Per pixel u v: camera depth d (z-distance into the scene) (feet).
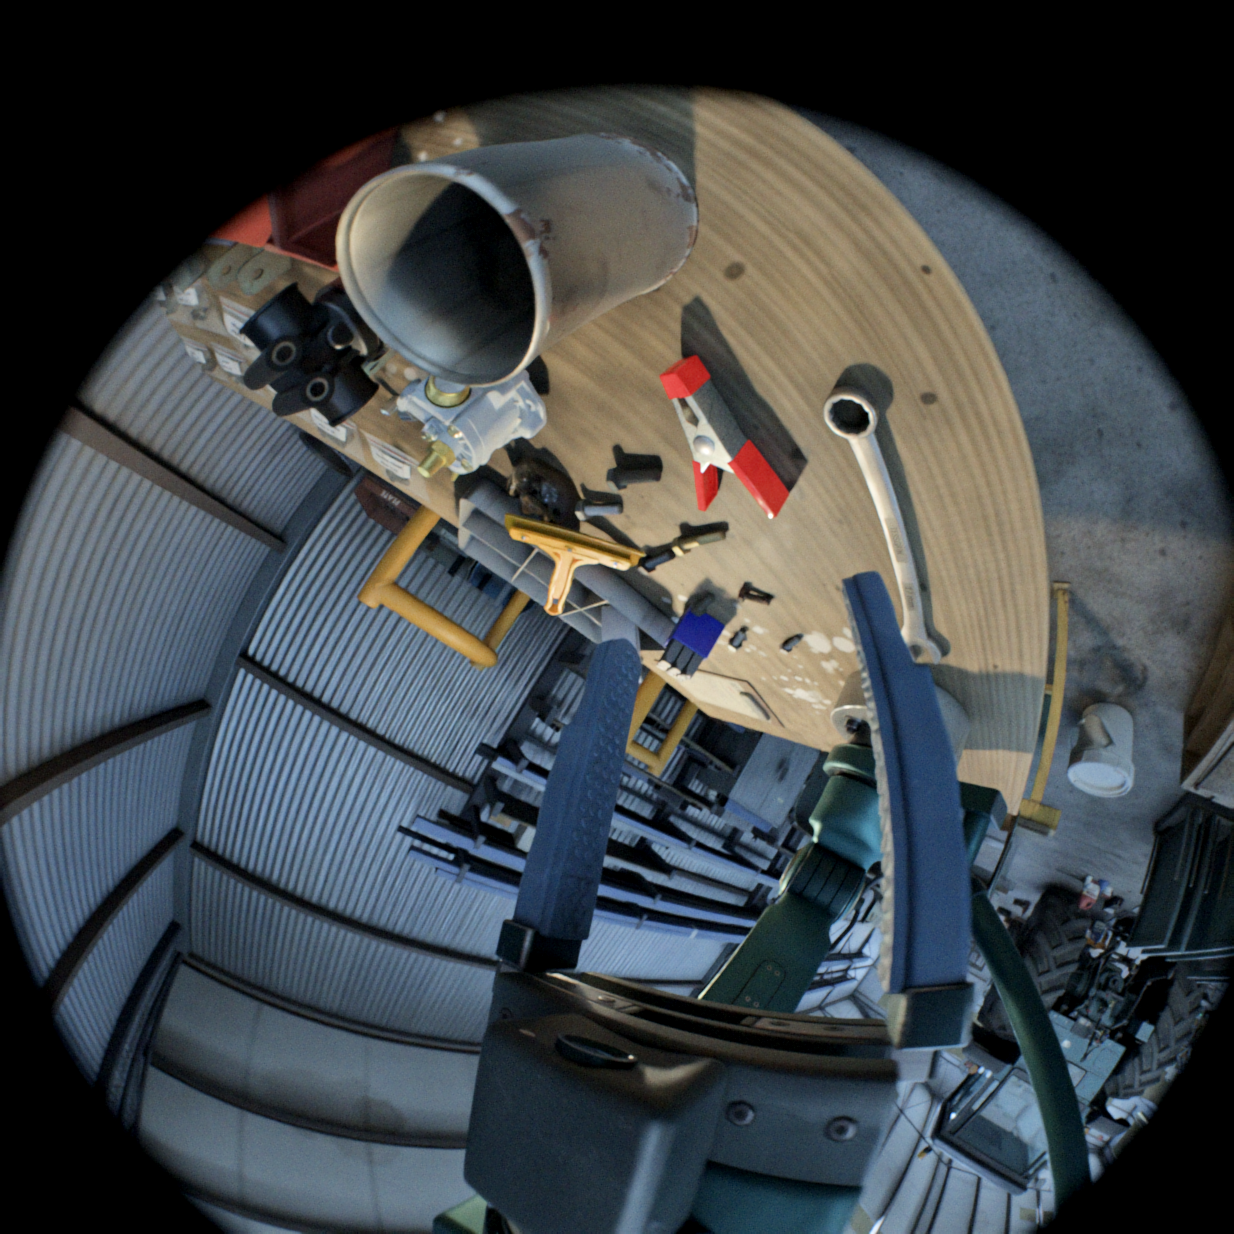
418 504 4.962
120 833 2.181
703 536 0.889
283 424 2.834
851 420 0.386
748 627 1.285
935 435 0.312
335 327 0.223
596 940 11.434
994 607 0.493
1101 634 1.657
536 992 0.205
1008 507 0.313
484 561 1.881
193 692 4.113
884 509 0.486
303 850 6.609
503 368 0.295
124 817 2.319
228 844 5.446
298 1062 5.145
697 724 11.287
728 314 0.309
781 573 0.887
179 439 1.156
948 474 0.353
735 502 0.735
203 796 4.980
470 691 7.972
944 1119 5.041
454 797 8.323
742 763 9.734
